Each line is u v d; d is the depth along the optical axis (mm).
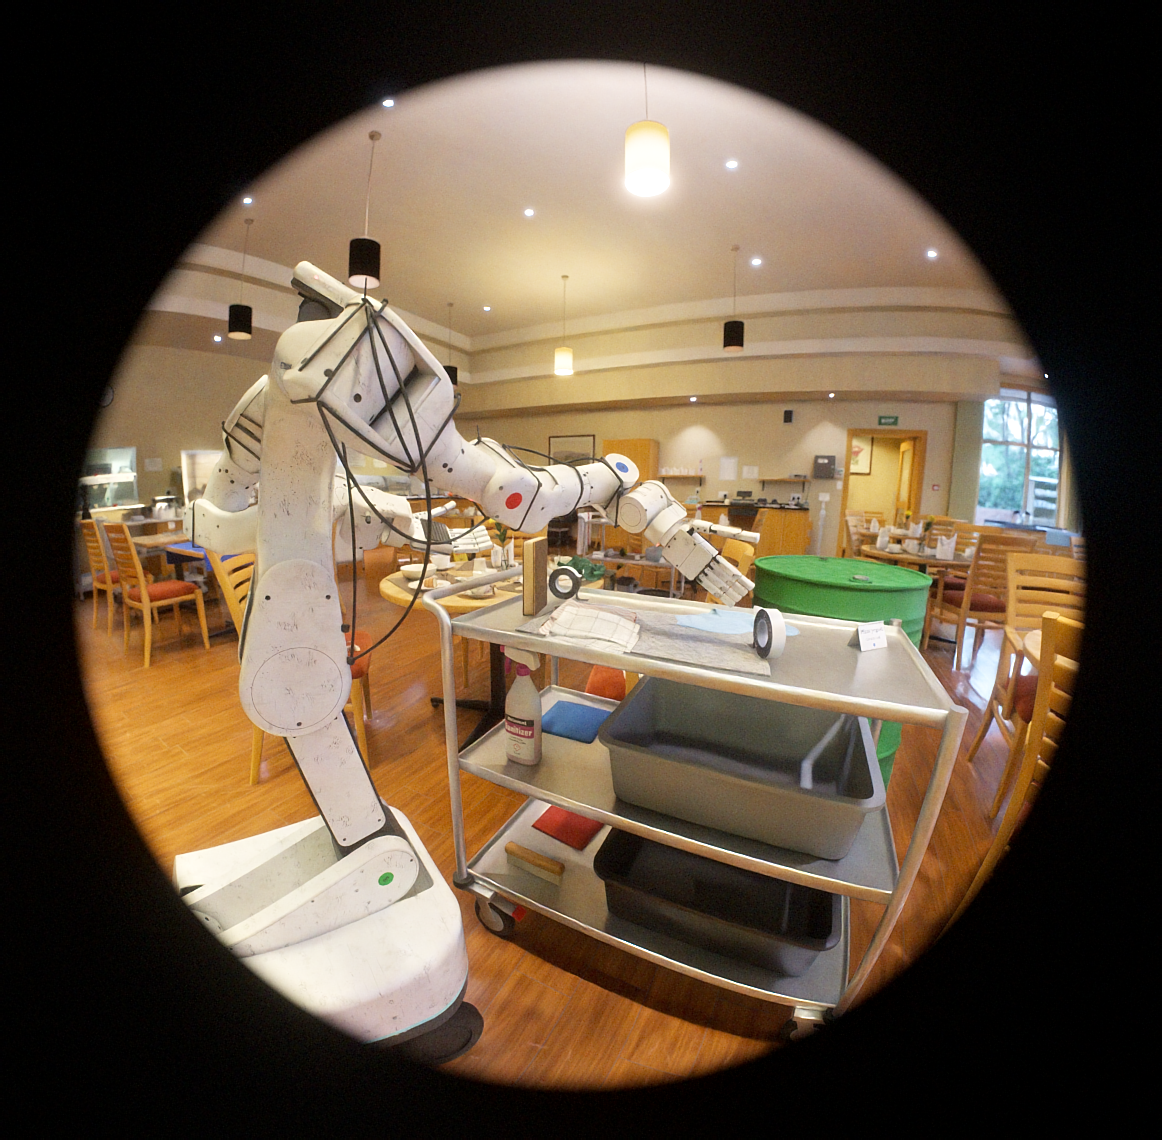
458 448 598
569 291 6319
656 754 810
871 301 5465
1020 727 1311
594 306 6874
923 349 5253
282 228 4172
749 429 7327
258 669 575
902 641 889
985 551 2626
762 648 793
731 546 1715
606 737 864
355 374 457
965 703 2320
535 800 1363
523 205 4166
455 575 2121
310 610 609
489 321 7565
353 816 743
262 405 730
